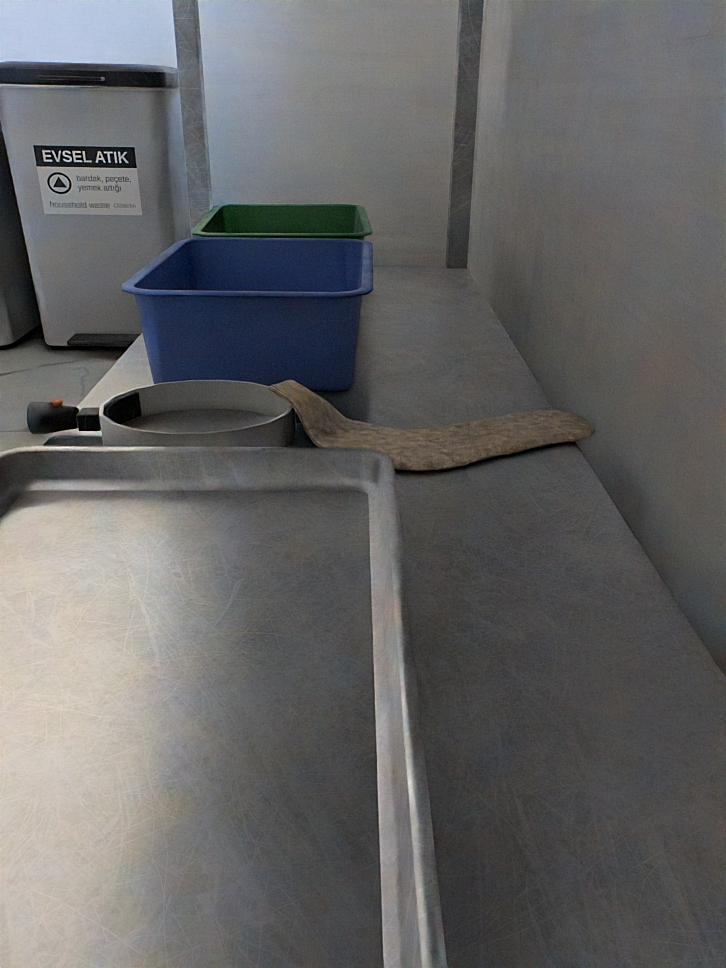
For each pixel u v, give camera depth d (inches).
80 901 14.47
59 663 20.35
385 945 13.74
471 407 37.17
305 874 14.95
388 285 60.35
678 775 17.26
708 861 15.38
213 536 26.15
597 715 18.86
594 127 41.31
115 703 19.04
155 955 13.59
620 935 14.03
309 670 20.14
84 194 69.37
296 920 14.15
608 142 39.02
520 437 32.98
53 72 65.29
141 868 15.06
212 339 37.39
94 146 67.79
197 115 61.50
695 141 29.15
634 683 19.90
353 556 25.09
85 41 76.54
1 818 16.09
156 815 16.14
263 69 77.56
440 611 22.55
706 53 28.39
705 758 17.71
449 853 15.44
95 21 75.89
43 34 76.30
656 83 32.97
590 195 41.87
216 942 13.79
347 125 79.58
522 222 58.66
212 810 16.25
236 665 20.30
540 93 53.36
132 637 21.32
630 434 35.58
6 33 76.26
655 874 15.10
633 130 35.57
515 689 19.64
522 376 41.27
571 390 45.20
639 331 34.55
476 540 26.14
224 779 16.97
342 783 16.89
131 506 28.00
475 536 26.37
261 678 19.86
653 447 32.87
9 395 64.52
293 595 23.13
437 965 12.02
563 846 15.62
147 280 39.46
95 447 29.10
